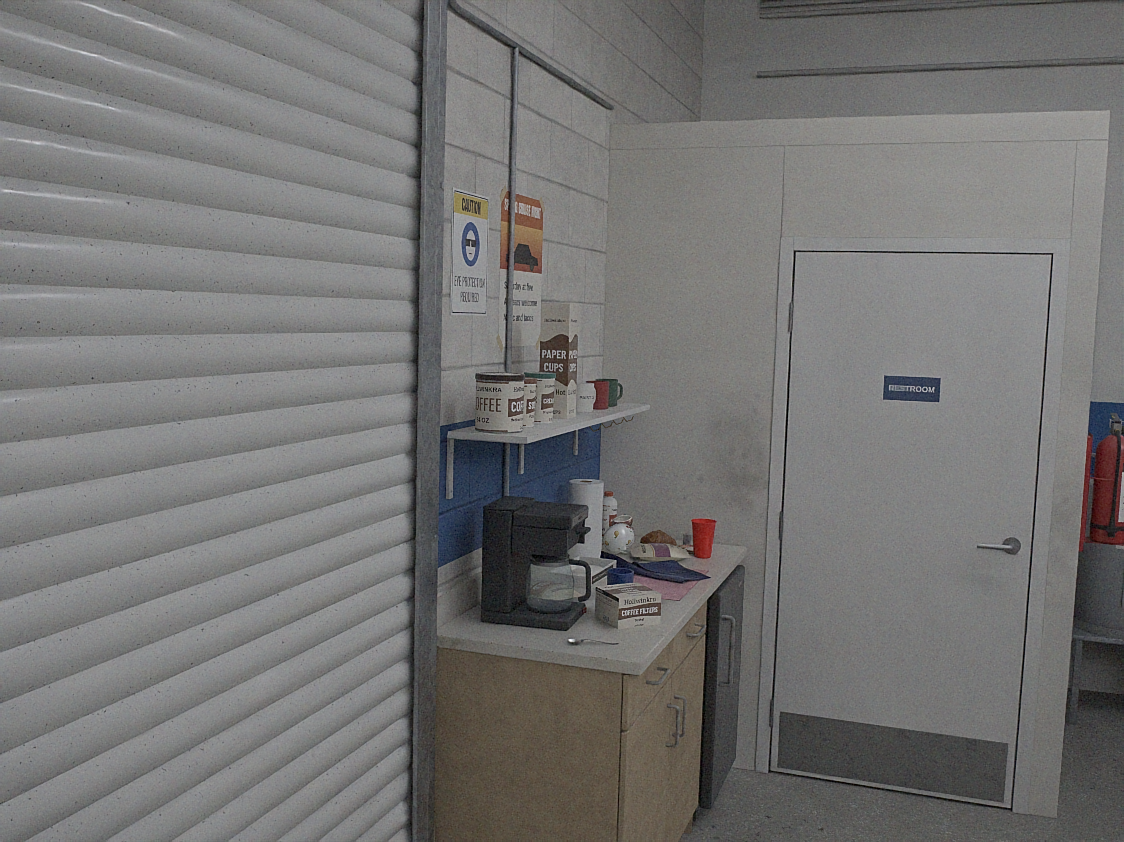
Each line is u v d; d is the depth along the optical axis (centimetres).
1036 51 515.6
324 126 224.1
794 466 412.0
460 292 303.7
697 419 423.1
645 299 426.1
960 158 383.2
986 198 381.5
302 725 231.0
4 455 152.0
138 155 173.7
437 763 296.2
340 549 240.2
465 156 302.2
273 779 221.5
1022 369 382.2
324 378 230.1
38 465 157.5
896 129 389.6
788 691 419.9
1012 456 385.7
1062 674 385.9
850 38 543.7
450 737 294.2
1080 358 375.5
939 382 391.9
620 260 428.2
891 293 395.0
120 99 170.2
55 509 161.2
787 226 405.5
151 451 180.4
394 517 266.1
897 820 386.8
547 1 354.1
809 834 374.7
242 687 209.9
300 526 224.6
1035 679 388.6
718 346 418.0
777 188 405.5
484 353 322.7
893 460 399.6
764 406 414.0
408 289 263.2
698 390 422.1
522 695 285.8
